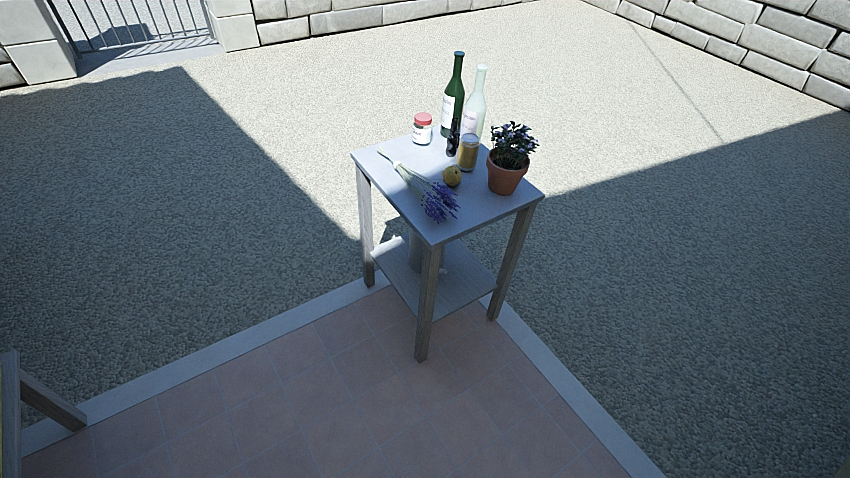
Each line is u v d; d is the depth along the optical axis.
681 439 1.533
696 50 4.226
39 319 1.695
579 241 2.213
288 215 2.203
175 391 1.529
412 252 1.624
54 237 1.996
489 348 1.736
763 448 1.530
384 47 3.771
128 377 1.556
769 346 1.837
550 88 3.425
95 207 2.151
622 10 4.746
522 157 1.181
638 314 1.910
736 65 4.047
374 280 1.900
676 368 1.732
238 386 1.557
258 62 3.402
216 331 1.710
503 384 1.631
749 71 3.943
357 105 3.033
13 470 0.985
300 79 3.249
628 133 3.013
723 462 1.487
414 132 1.423
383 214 2.257
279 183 2.377
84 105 2.798
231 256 1.987
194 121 2.753
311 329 1.742
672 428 1.559
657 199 2.505
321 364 1.639
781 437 1.562
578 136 2.939
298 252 2.032
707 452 1.507
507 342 1.761
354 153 1.401
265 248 2.035
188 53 3.451
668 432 1.547
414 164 1.380
